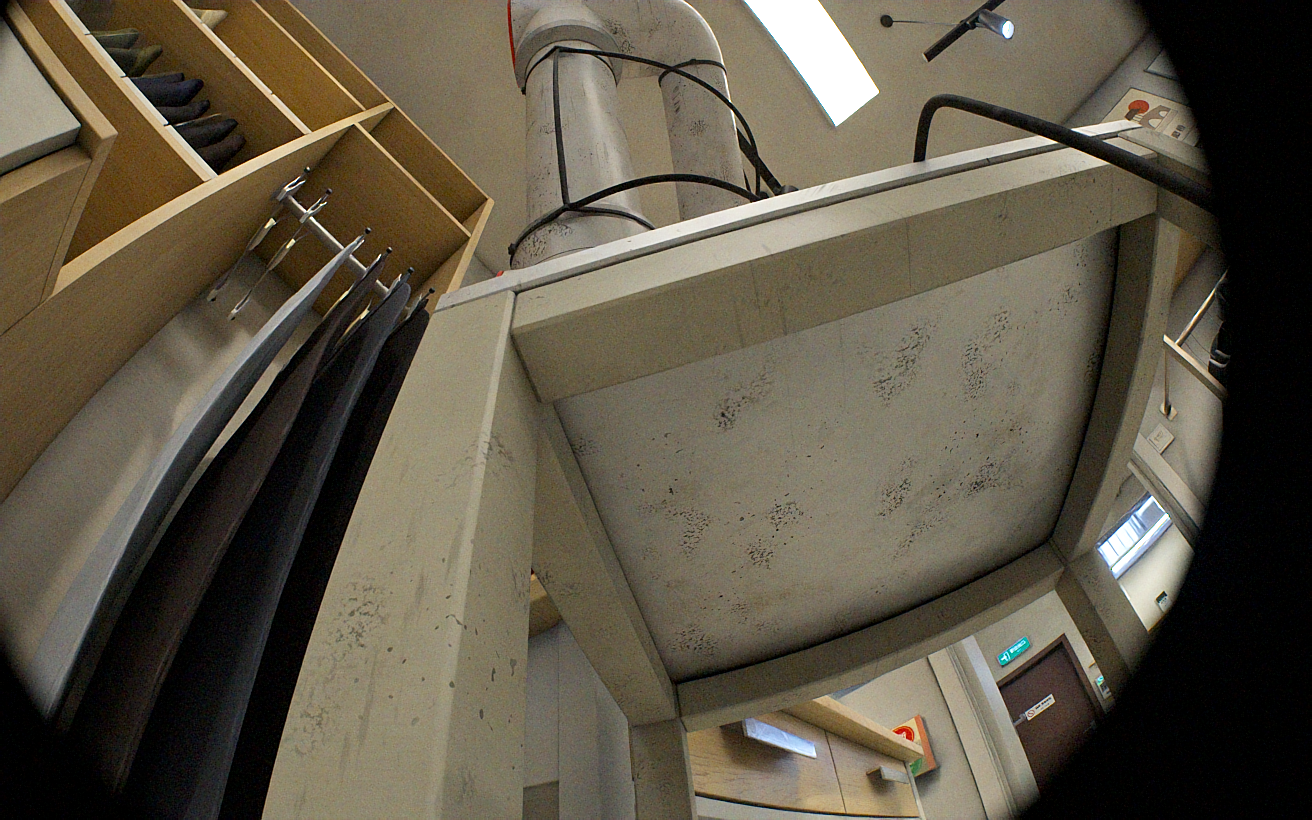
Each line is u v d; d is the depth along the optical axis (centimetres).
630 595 26.1
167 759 22.3
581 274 19.5
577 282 18.7
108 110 60.1
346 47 214.5
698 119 58.3
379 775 5.9
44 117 25.5
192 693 27.7
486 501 11.3
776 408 22.1
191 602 25.8
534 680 39.4
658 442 22.7
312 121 131.6
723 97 50.3
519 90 227.3
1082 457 24.3
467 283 234.6
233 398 45.6
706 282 16.5
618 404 21.9
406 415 14.4
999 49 208.9
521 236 40.9
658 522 24.8
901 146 236.5
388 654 7.9
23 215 25.1
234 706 24.8
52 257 33.4
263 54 122.1
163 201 67.4
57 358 47.5
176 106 85.4
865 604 29.2
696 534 25.3
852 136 235.4
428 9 209.2
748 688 29.8
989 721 110.2
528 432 16.2
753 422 22.4
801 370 21.4
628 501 24.2
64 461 62.5
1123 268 18.5
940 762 105.0
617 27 57.4
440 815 5.4
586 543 21.3
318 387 78.5
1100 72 205.2
